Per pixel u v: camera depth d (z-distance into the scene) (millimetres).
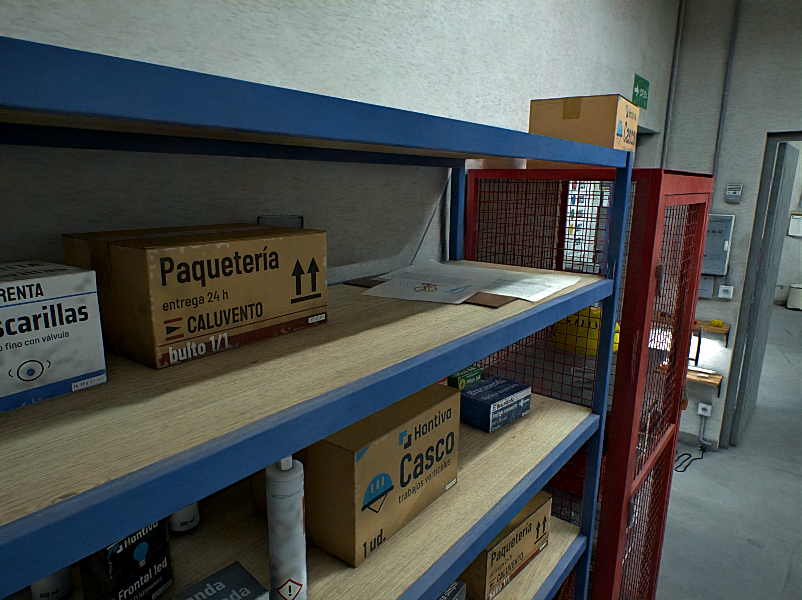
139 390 585
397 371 655
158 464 435
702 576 2559
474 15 1564
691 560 2667
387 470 861
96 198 824
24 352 532
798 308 8037
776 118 3244
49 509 374
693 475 3449
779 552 2735
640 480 1656
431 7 1401
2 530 351
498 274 1321
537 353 2008
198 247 666
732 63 3331
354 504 805
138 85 362
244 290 732
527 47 1848
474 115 1644
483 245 1808
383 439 841
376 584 798
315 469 843
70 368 572
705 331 3568
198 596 694
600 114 1480
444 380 1422
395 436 867
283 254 780
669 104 3439
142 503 410
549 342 2149
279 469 701
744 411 3900
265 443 499
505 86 1768
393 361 691
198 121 400
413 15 1349
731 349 3598
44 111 329
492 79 1696
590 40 2282
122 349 687
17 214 746
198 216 964
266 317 771
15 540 344
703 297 3648
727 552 2729
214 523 934
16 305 521
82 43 778
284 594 726
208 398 566
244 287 731
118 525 397
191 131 760
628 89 2781
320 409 551
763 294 3692
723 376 3654
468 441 1243
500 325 873
